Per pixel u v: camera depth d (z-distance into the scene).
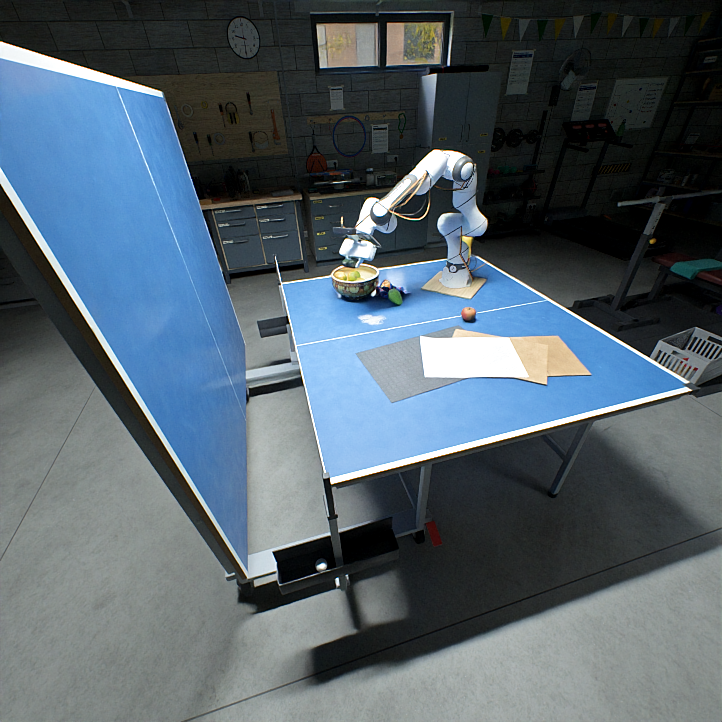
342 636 1.320
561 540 1.568
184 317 1.114
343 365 1.450
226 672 1.251
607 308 3.156
